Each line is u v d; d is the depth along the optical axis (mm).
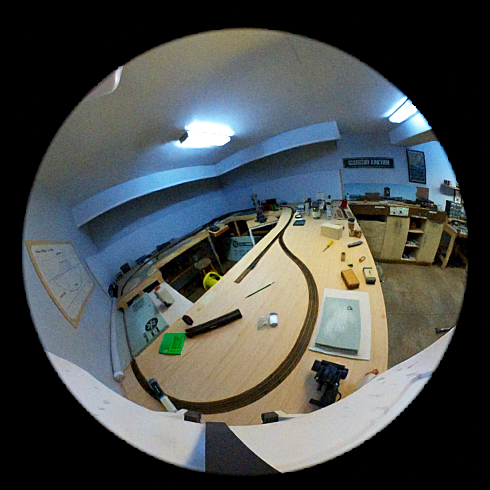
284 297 562
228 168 2196
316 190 2179
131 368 316
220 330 492
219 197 3505
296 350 330
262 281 710
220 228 2465
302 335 368
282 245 1000
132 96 182
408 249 1226
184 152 1239
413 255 1093
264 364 324
